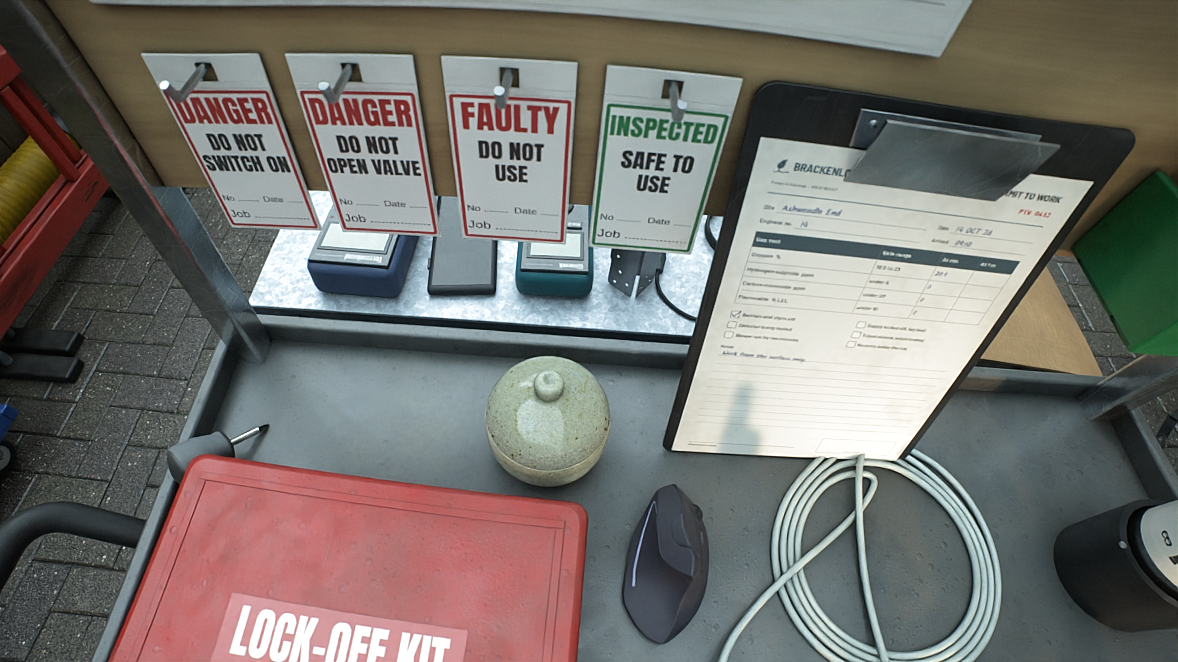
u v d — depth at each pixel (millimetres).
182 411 1437
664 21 273
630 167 345
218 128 330
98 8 272
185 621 351
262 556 378
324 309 655
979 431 540
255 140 337
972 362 425
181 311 1607
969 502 494
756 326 410
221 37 285
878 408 466
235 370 539
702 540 419
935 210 337
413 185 365
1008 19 254
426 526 397
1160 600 393
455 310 662
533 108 315
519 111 317
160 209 376
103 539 417
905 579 461
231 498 398
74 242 1735
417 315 656
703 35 277
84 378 1470
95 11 273
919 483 503
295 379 537
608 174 351
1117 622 433
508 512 405
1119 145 300
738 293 391
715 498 495
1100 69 270
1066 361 659
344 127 329
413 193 370
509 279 690
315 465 493
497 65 294
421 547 389
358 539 389
